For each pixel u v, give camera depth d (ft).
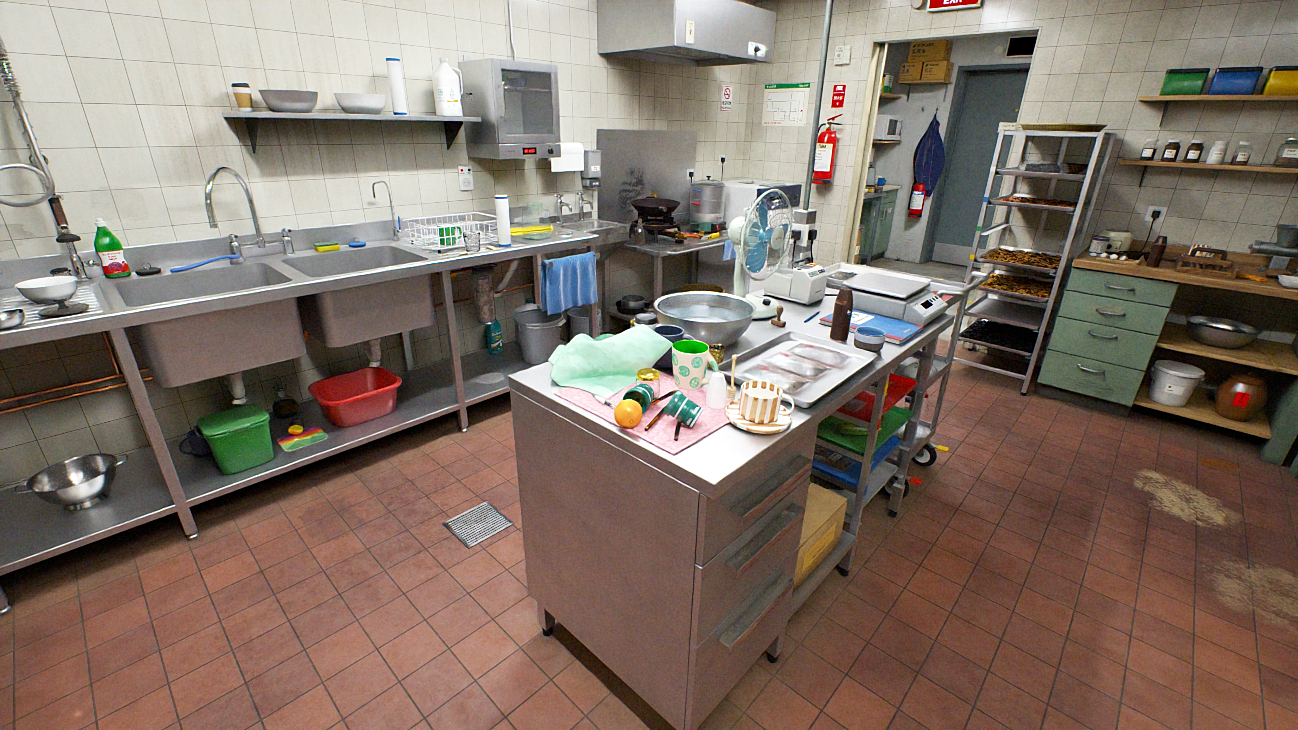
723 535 3.652
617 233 11.694
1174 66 9.770
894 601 6.132
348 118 7.866
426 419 8.700
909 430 7.042
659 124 13.433
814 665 5.378
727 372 4.731
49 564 6.354
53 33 6.163
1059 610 6.047
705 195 13.548
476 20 9.571
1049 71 10.976
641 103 12.832
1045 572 6.574
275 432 8.119
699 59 13.650
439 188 9.915
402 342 10.040
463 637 5.593
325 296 7.215
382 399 8.516
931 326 5.981
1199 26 9.433
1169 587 6.377
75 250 6.645
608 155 12.518
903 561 6.708
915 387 6.842
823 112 14.279
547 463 4.545
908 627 5.811
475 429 9.409
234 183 7.747
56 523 6.192
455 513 7.374
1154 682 5.252
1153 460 8.903
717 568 3.723
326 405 8.113
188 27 6.963
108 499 6.607
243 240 7.961
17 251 6.418
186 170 7.332
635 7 10.595
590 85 11.666
